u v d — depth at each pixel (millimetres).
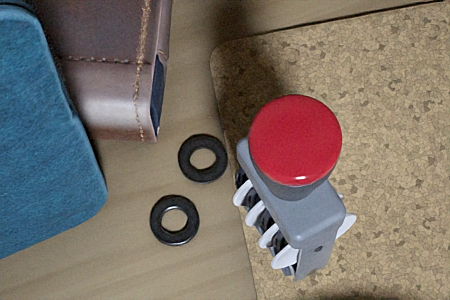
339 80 479
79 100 439
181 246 462
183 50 489
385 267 453
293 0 494
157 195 469
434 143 469
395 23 486
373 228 459
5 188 391
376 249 456
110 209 468
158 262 460
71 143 387
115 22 447
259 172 357
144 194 469
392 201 462
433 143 469
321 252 422
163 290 456
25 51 315
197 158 473
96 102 438
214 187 469
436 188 463
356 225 459
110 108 439
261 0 495
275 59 483
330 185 391
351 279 452
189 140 476
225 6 495
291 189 357
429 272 452
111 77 440
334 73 480
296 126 354
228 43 486
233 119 475
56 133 374
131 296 456
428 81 478
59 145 382
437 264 453
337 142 352
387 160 467
